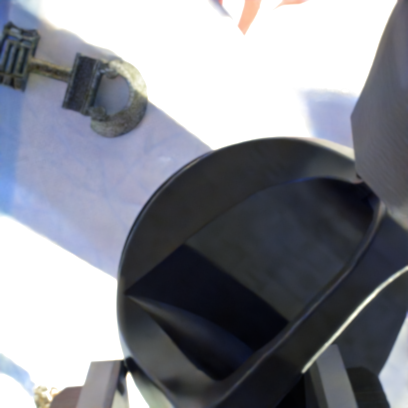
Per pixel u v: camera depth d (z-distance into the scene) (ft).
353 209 0.611
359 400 0.564
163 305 0.627
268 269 0.628
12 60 1.358
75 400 0.591
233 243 0.626
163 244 0.626
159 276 0.626
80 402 0.558
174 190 0.632
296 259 0.628
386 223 0.504
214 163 0.630
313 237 0.627
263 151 0.627
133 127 1.394
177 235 0.626
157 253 0.626
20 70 1.363
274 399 0.524
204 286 0.628
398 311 0.631
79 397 0.565
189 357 0.595
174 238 0.626
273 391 0.523
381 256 0.505
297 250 0.628
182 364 0.585
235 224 0.624
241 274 0.628
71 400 0.591
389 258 0.505
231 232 0.625
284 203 0.624
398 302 0.630
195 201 0.628
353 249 0.626
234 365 0.623
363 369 0.605
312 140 0.622
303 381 0.634
